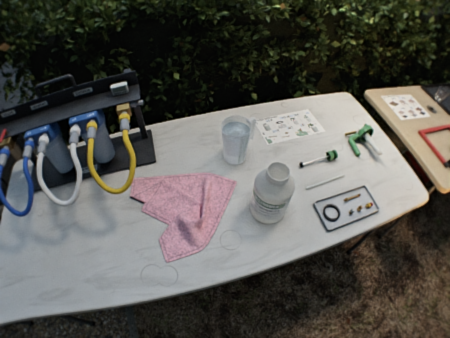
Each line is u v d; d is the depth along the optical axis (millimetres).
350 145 1070
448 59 1632
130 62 1128
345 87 1491
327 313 1302
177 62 1108
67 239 811
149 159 1012
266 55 1308
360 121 1178
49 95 770
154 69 1147
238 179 969
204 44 1169
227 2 936
